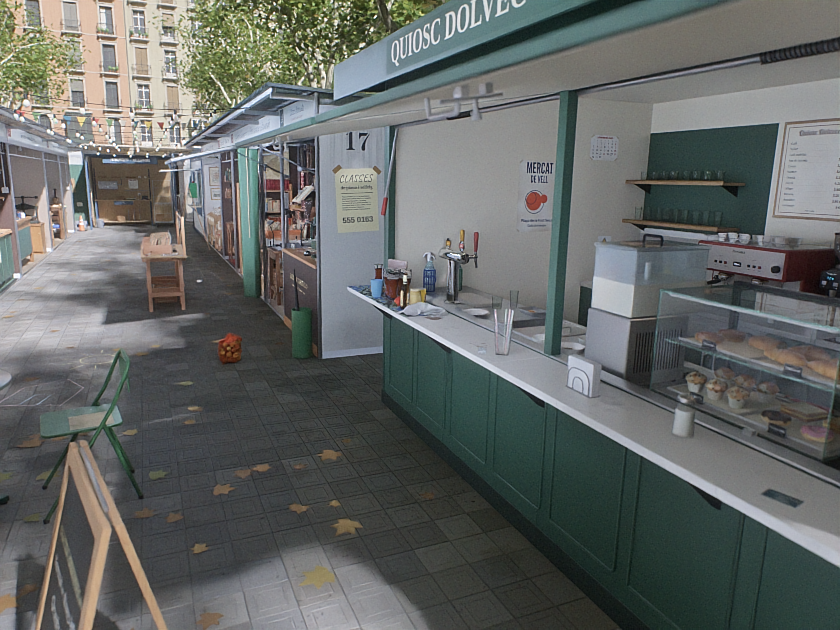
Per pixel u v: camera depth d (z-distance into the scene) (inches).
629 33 31.93
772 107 172.39
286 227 348.47
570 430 106.15
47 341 256.39
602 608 100.99
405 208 182.75
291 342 262.46
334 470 148.02
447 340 120.76
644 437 76.21
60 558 67.35
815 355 80.42
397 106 70.23
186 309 323.11
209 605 100.72
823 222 161.49
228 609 99.76
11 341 255.33
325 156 224.70
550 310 108.95
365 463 152.15
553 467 111.22
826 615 66.66
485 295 180.18
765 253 154.92
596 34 32.36
